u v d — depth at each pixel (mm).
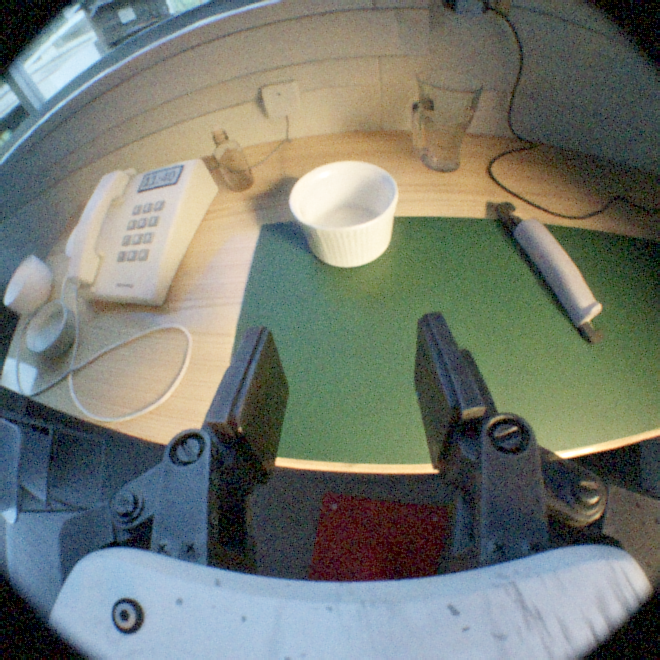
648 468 693
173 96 321
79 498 1033
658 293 218
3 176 355
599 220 276
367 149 377
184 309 300
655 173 310
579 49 191
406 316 257
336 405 232
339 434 222
